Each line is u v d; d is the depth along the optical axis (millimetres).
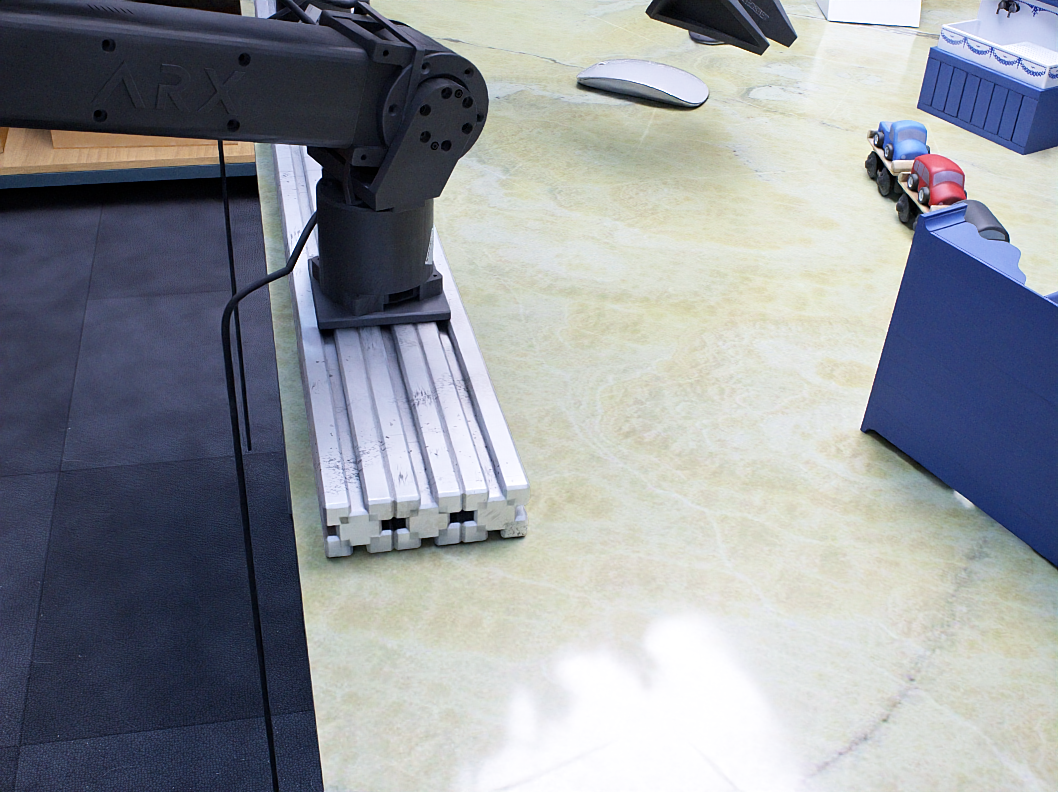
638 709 463
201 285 2172
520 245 783
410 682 469
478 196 842
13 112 480
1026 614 517
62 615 1475
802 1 1301
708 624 504
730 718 462
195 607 1499
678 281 753
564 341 686
